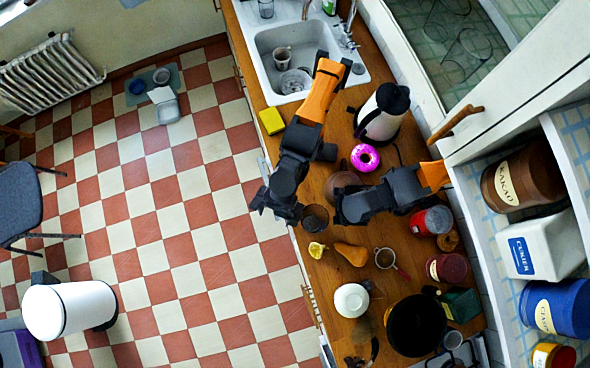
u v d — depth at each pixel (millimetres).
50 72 1818
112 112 2138
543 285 415
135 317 1825
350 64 695
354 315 904
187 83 2179
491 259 474
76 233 1942
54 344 1763
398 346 821
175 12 1821
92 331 1796
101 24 1654
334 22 1239
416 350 860
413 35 570
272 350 1789
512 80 309
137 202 1989
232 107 2131
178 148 2069
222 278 1886
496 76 334
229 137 2083
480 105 385
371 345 967
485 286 950
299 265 1905
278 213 705
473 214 491
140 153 2064
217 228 1953
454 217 1059
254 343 1800
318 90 674
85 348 1767
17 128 2131
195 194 2000
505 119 345
